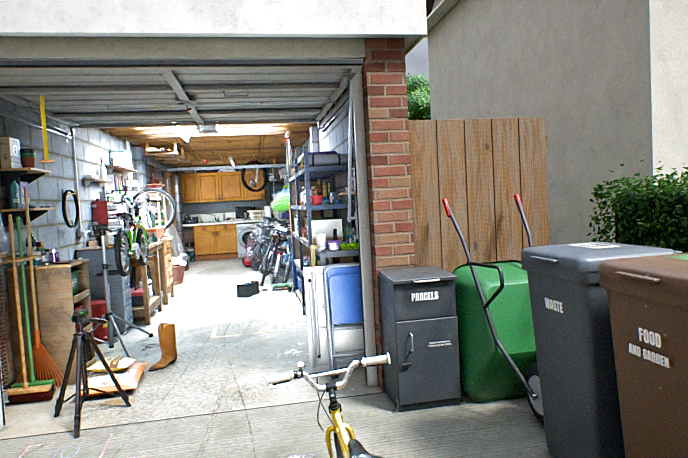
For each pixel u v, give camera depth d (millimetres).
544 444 2536
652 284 1620
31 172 3928
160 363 4079
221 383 3658
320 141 6760
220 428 2917
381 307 3284
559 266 2119
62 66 2679
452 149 3382
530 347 2954
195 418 3074
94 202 5744
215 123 4806
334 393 1888
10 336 3709
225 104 3822
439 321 3004
